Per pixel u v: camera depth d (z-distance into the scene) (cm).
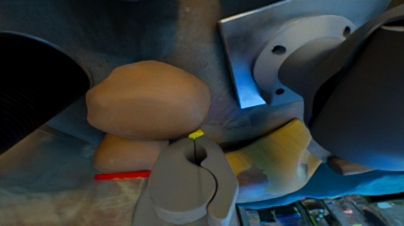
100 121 12.6
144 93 10.9
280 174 25.7
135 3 11.9
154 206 7.7
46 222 20.3
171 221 7.2
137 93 10.8
